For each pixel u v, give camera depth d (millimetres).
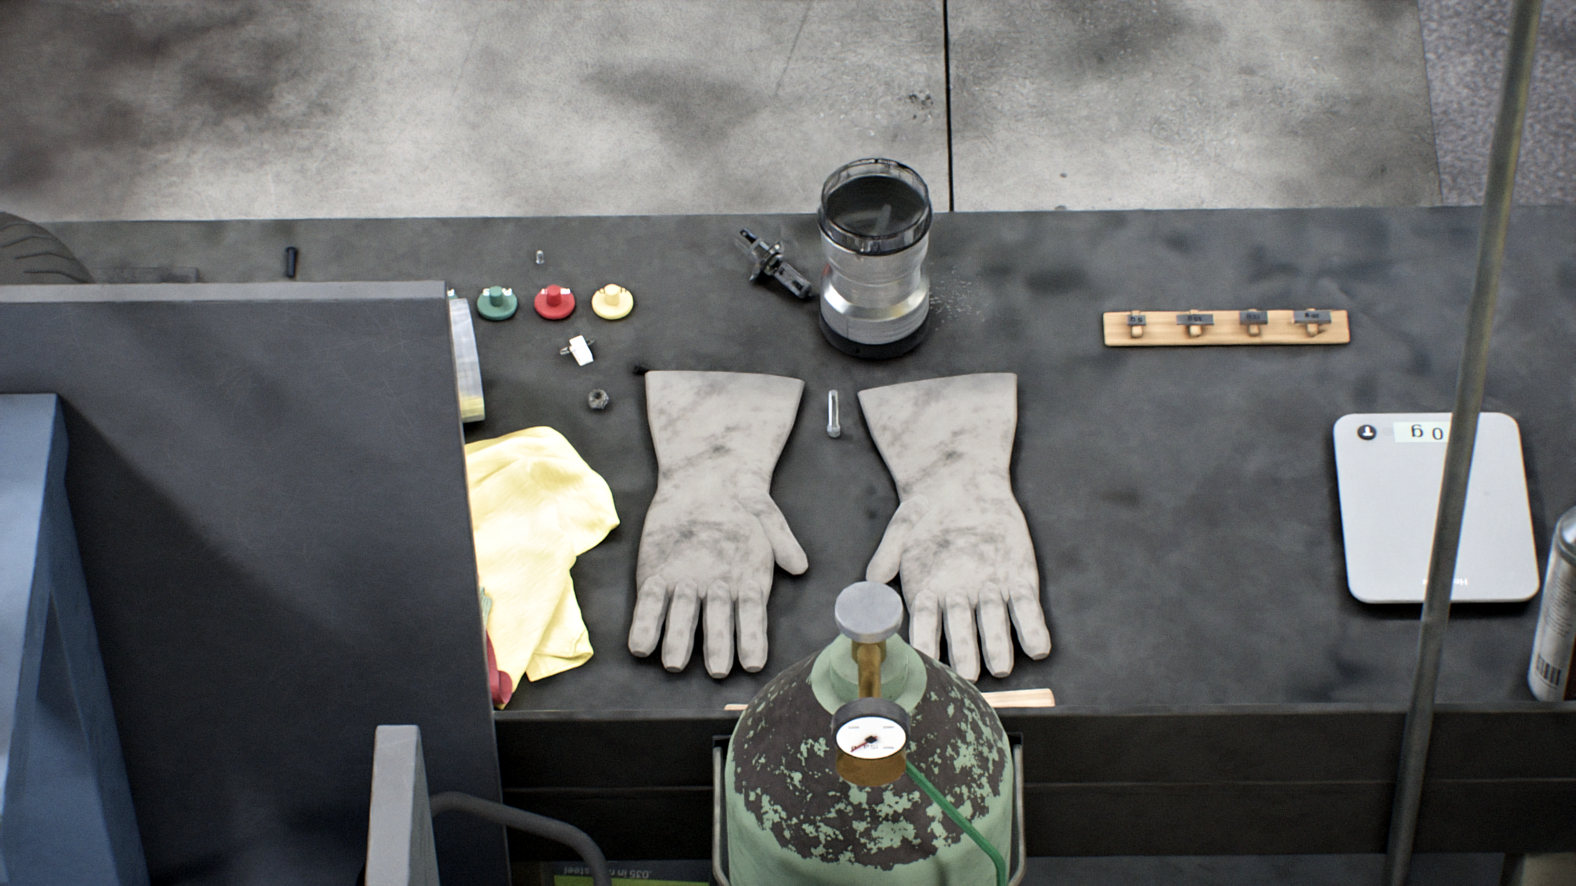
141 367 3451
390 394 3475
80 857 3772
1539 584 4143
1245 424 4269
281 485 3559
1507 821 4055
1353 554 4145
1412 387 4294
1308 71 5762
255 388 3470
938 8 5845
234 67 5797
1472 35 5784
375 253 4425
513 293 4389
